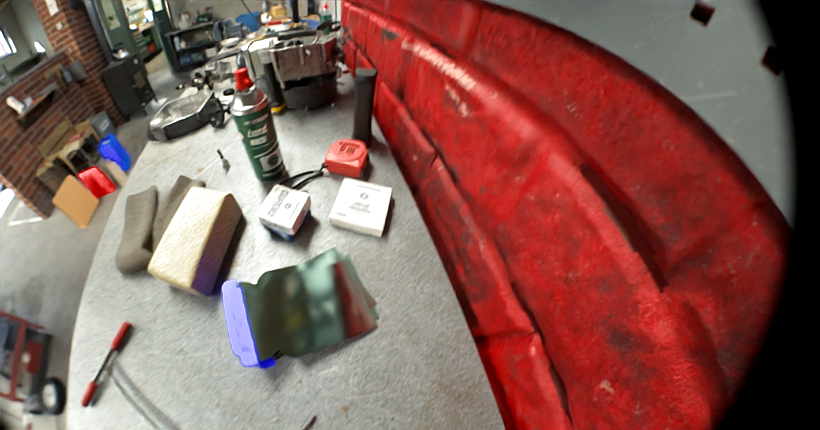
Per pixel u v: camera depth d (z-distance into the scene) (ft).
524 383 0.534
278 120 1.803
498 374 0.692
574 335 0.396
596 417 0.228
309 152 1.543
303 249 1.066
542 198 0.540
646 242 0.259
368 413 0.591
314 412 0.583
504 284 0.732
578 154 0.436
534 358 0.532
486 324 0.806
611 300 0.309
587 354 0.334
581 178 0.434
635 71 0.229
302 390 0.639
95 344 0.518
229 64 2.582
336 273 0.963
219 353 0.687
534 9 0.357
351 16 2.358
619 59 0.255
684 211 0.166
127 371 0.505
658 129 0.210
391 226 1.180
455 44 0.799
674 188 0.187
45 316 1.751
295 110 1.913
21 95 2.181
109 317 0.639
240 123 1.000
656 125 0.213
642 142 0.247
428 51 1.041
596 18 0.232
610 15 0.203
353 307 0.866
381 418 0.577
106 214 3.981
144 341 0.628
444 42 0.853
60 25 2.878
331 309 0.834
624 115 0.280
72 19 3.191
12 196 3.383
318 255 1.014
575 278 0.423
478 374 0.677
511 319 0.658
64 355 1.496
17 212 3.051
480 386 0.640
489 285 0.803
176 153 1.491
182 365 0.611
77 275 2.724
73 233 3.365
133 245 0.847
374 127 1.774
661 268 0.213
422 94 1.149
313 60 1.558
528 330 0.596
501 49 0.584
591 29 0.251
